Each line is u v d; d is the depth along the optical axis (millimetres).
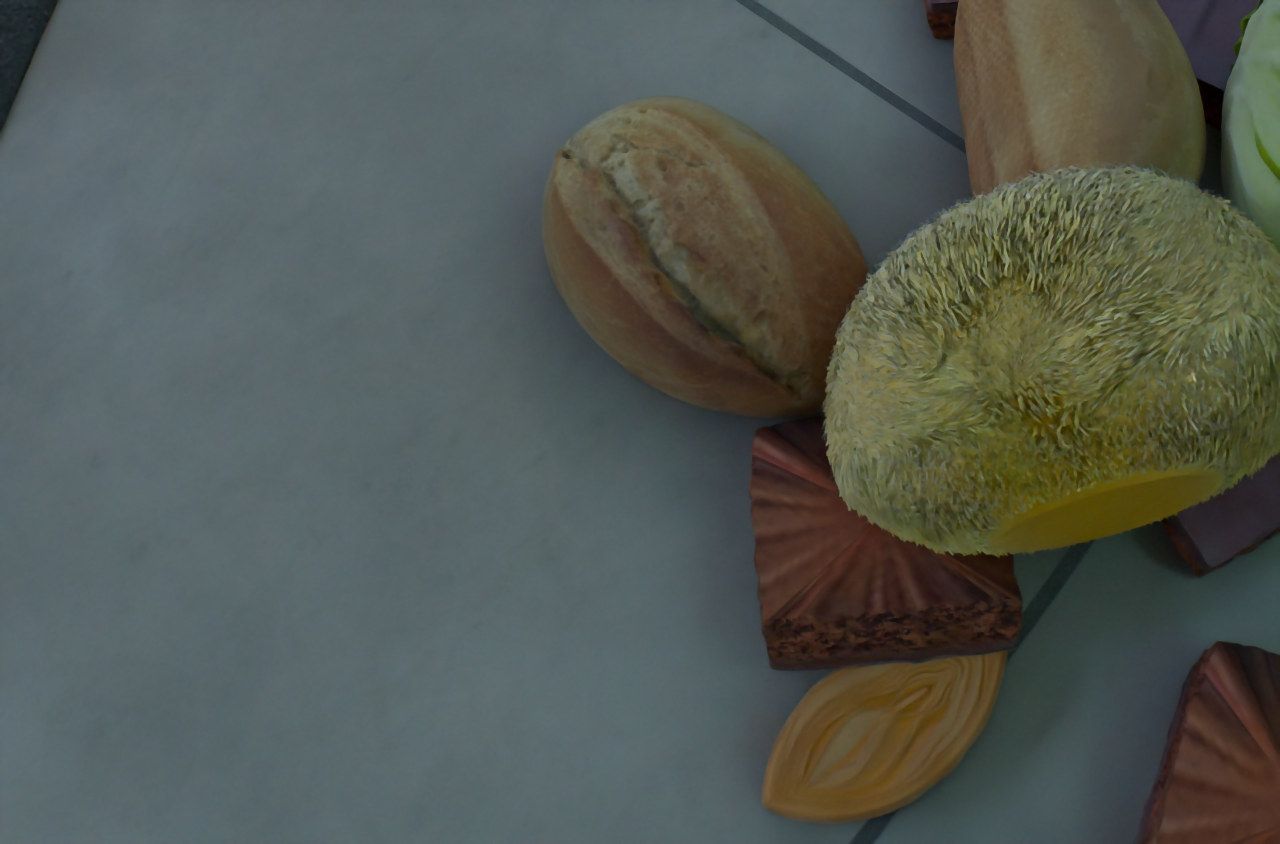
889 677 357
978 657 360
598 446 426
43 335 455
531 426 431
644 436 428
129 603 390
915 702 353
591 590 394
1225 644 349
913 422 301
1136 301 291
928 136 503
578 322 457
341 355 449
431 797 354
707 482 417
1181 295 292
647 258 396
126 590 393
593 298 399
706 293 390
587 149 426
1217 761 328
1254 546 390
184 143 511
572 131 510
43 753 359
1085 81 412
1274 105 382
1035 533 317
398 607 391
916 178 491
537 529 408
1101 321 290
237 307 462
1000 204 334
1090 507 306
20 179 501
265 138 512
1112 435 288
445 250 477
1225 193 422
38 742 361
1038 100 418
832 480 383
